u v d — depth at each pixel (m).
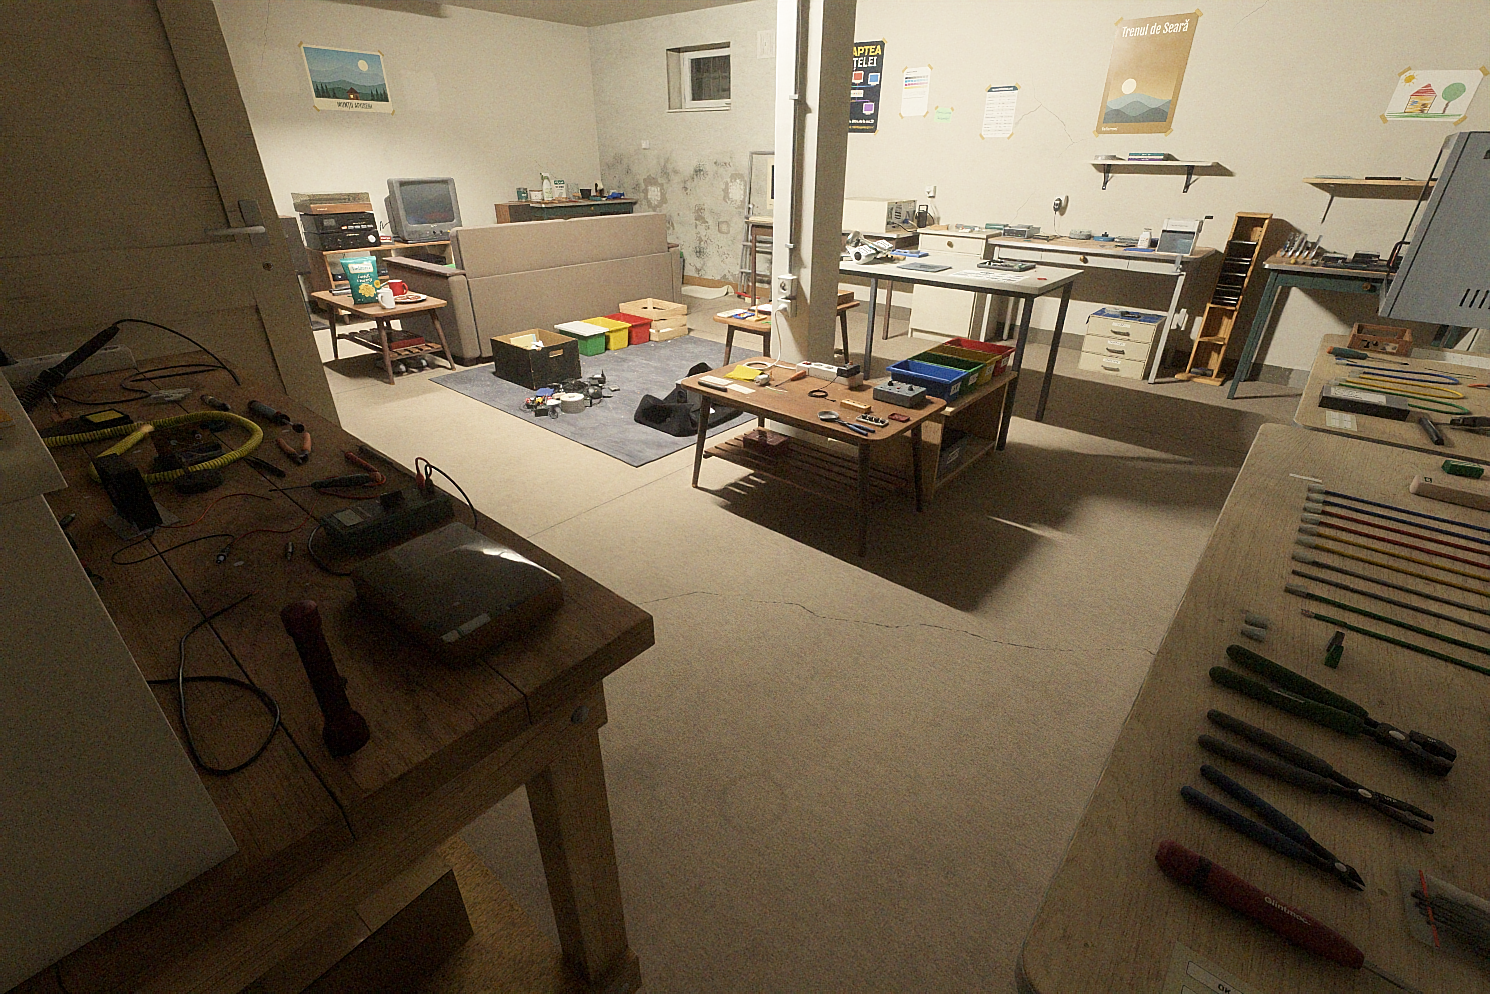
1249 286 3.955
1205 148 3.864
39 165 1.432
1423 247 1.924
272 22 4.775
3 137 1.384
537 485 2.748
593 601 0.725
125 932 0.416
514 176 6.456
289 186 5.139
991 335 4.977
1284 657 0.742
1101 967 0.458
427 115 5.717
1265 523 1.012
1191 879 0.500
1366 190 3.502
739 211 6.149
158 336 1.662
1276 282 3.477
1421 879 0.509
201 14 1.527
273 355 1.846
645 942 1.168
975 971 1.131
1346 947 0.452
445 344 4.074
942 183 4.896
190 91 1.554
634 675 1.761
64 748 0.372
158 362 1.507
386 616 0.699
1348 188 3.542
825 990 1.104
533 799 0.808
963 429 3.089
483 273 4.098
